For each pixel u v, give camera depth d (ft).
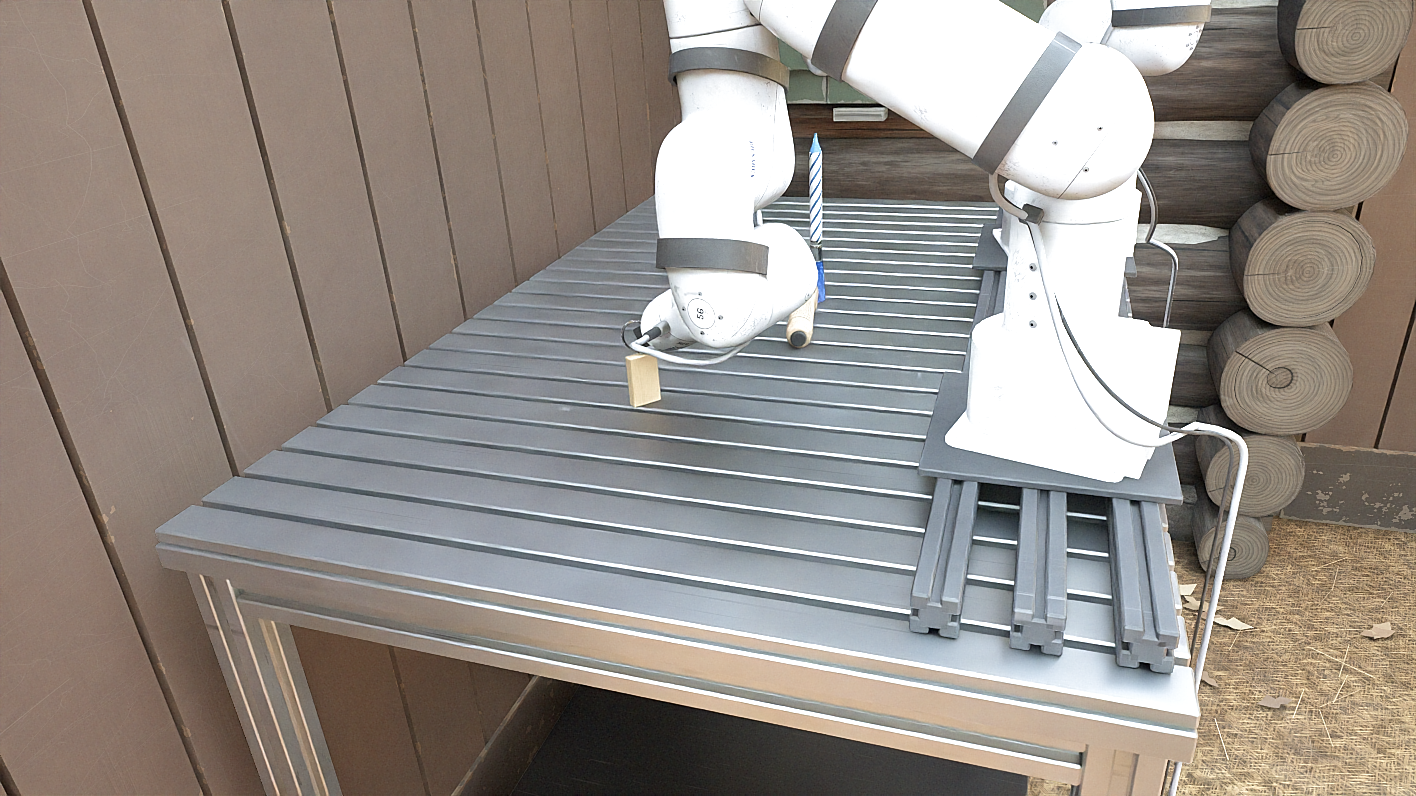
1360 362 6.307
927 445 2.384
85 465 2.428
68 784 2.461
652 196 5.395
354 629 2.391
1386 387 6.323
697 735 4.300
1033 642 1.845
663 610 2.039
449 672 4.153
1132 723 1.735
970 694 1.823
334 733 3.456
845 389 2.976
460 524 2.392
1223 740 5.089
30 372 2.271
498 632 2.223
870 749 4.171
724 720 4.373
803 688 1.949
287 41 2.948
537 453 2.742
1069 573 2.077
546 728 5.071
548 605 2.103
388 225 3.491
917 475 2.485
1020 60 1.703
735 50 2.180
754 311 2.326
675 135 2.217
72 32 2.296
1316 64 4.966
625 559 2.216
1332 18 4.861
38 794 2.385
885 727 1.973
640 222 4.916
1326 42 4.912
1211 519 6.255
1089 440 2.179
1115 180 1.774
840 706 2.025
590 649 2.149
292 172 3.016
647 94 5.676
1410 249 5.936
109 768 2.573
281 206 2.984
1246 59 5.421
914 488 2.428
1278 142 5.203
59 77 2.275
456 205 3.893
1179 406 6.650
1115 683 1.772
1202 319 6.177
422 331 3.747
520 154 4.337
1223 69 5.471
